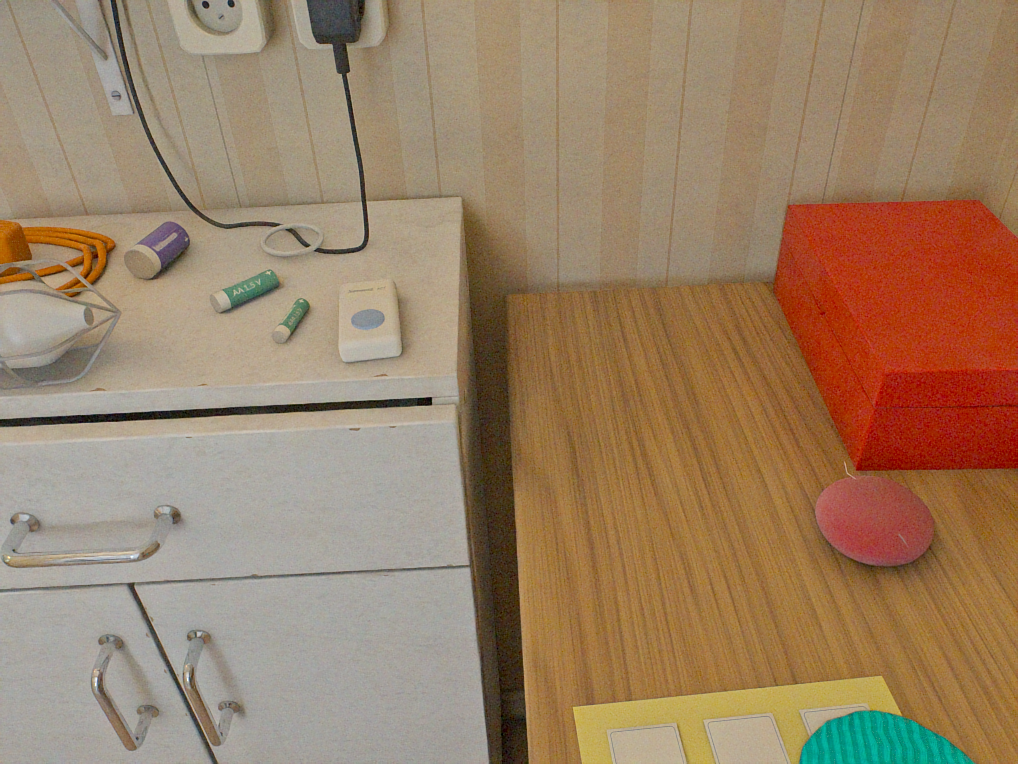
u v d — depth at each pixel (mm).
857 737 409
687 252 788
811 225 673
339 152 718
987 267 610
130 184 729
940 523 526
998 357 521
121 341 566
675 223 770
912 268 613
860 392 554
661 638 465
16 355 490
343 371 528
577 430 611
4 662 650
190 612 621
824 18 665
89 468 532
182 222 713
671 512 542
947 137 729
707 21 664
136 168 721
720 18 663
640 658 456
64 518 558
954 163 743
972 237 647
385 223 696
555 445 599
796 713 425
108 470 533
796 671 446
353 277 625
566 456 589
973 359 521
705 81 692
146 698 686
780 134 722
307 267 640
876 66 690
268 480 543
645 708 431
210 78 677
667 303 747
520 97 695
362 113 699
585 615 480
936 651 452
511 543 1024
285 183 733
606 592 492
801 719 423
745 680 443
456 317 574
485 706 730
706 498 551
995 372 513
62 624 625
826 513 504
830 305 608
